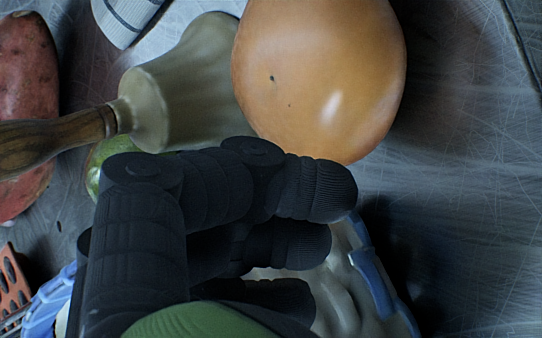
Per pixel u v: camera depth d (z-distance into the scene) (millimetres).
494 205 295
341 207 160
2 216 612
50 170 604
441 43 293
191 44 388
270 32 290
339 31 277
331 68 278
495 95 280
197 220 147
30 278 768
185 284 120
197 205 146
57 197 649
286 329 96
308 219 164
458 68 290
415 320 337
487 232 301
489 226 299
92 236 128
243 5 381
